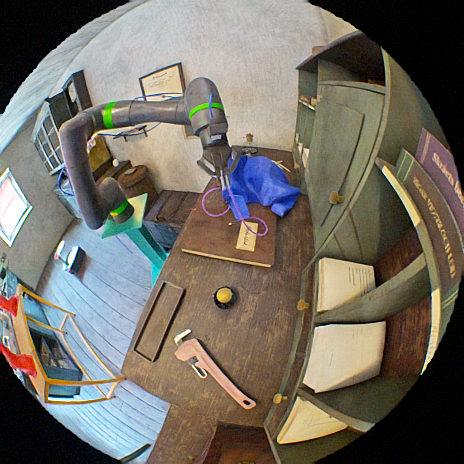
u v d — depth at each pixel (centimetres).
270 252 41.2
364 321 17.6
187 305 37.7
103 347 98.0
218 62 50.5
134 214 81.4
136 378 24.5
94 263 162.2
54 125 65.5
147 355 29.0
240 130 87.0
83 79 47.0
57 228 196.9
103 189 59.8
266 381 23.5
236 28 26.6
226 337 31.9
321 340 17.7
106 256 167.2
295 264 41.1
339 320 18.5
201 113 31.9
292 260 42.0
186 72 58.4
